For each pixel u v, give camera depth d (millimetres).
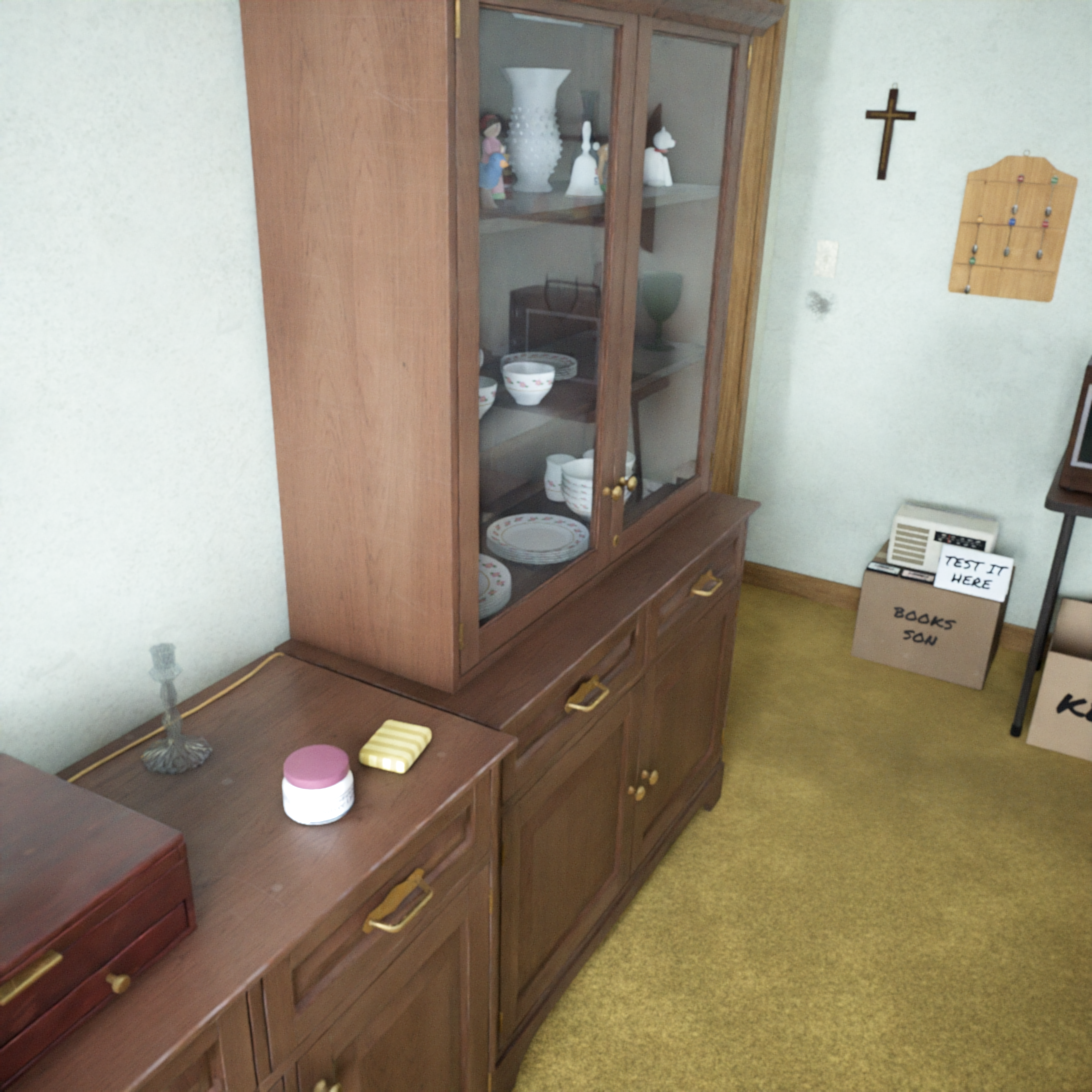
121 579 1423
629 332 1830
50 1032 943
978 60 2985
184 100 1340
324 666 1644
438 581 1514
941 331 3277
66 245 1242
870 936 2260
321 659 1662
